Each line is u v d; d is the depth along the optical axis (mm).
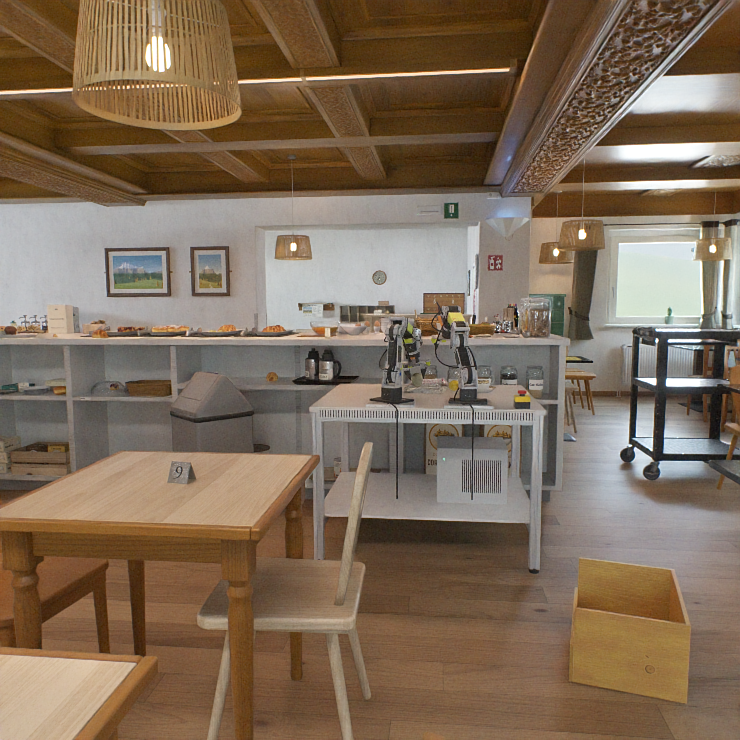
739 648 2246
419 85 4689
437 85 4690
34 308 8138
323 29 3281
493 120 5241
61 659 871
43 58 4006
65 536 1501
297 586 1749
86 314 8067
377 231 11928
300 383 3871
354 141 5522
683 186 6855
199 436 3453
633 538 3306
